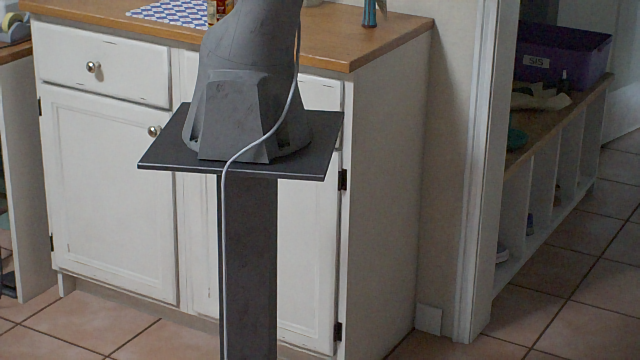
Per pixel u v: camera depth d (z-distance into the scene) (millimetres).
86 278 3115
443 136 2854
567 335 3082
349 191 2550
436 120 2848
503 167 2945
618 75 4345
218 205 2048
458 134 2829
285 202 2643
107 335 3034
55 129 2949
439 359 2955
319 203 2585
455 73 2774
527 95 3402
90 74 2811
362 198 2618
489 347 3016
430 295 3046
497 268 3284
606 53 3728
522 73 3688
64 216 3050
